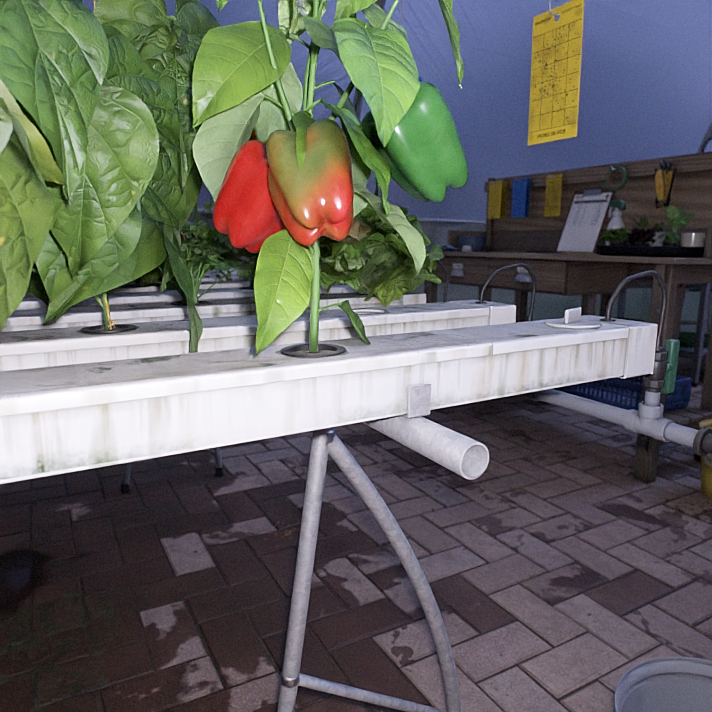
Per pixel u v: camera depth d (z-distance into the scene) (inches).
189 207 30.03
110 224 18.93
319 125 17.60
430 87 17.24
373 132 18.27
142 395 16.34
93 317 32.70
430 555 63.31
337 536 67.26
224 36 18.56
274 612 52.86
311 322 20.61
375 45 15.36
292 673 29.47
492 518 71.88
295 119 17.65
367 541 65.92
